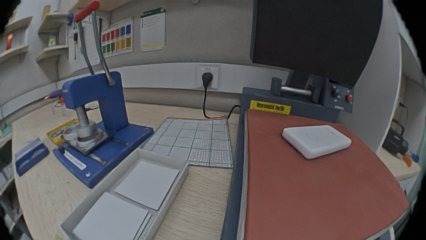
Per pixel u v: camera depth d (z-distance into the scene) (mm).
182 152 317
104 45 601
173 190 191
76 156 233
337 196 85
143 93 673
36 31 399
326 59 204
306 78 304
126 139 323
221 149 334
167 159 265
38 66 598
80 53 650
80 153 246
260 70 434
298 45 210
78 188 180
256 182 117
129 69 567
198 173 263
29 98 557
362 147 156
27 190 107
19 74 383
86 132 252
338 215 67
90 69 275
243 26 427
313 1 128
